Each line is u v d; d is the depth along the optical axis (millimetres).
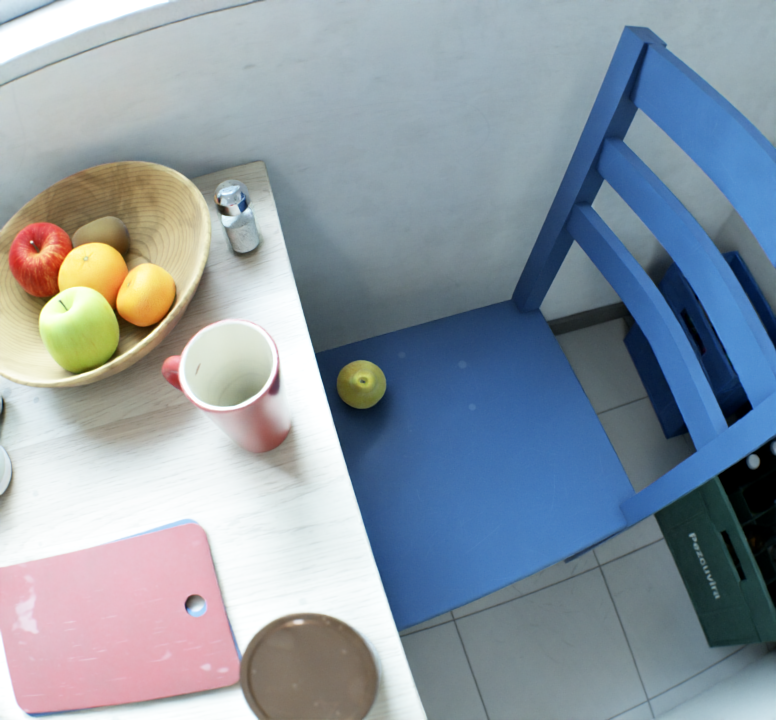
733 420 1319
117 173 580
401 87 668
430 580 728
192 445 513
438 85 680
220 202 540
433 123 737
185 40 519
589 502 776
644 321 661
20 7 484
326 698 306
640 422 1319
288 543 474
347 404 844
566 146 845
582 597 1133
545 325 908
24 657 403
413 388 856
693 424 600
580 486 787
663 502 669
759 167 434
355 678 313
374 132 723
